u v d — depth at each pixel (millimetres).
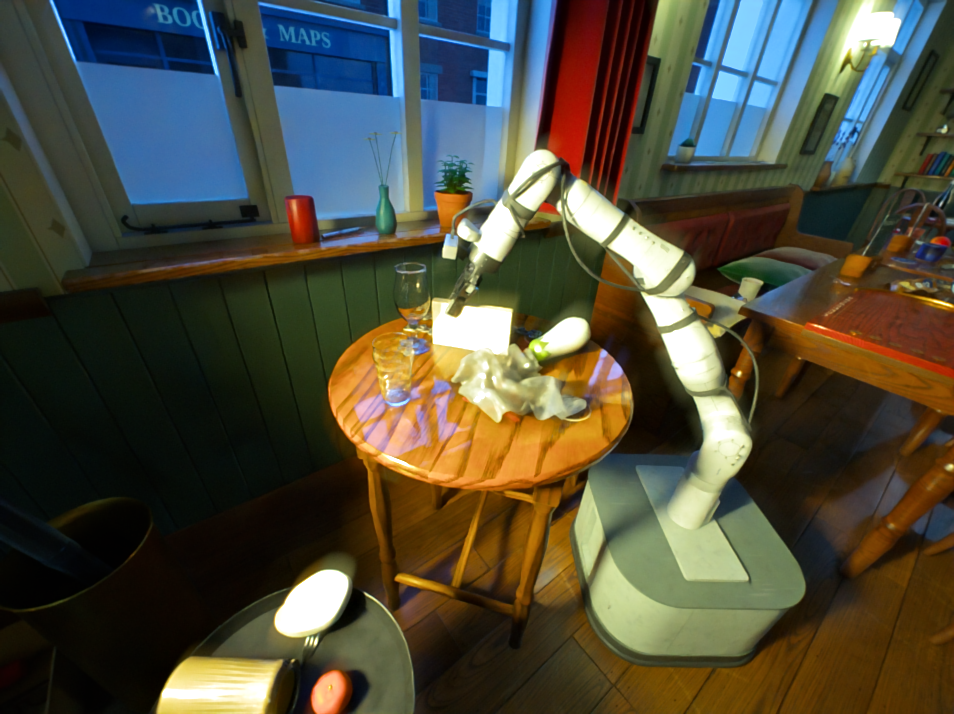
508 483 557
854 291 1303
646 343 1659
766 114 2335
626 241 707
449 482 557
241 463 1118
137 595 720
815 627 1093
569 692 939
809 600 1158
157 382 896
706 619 872
